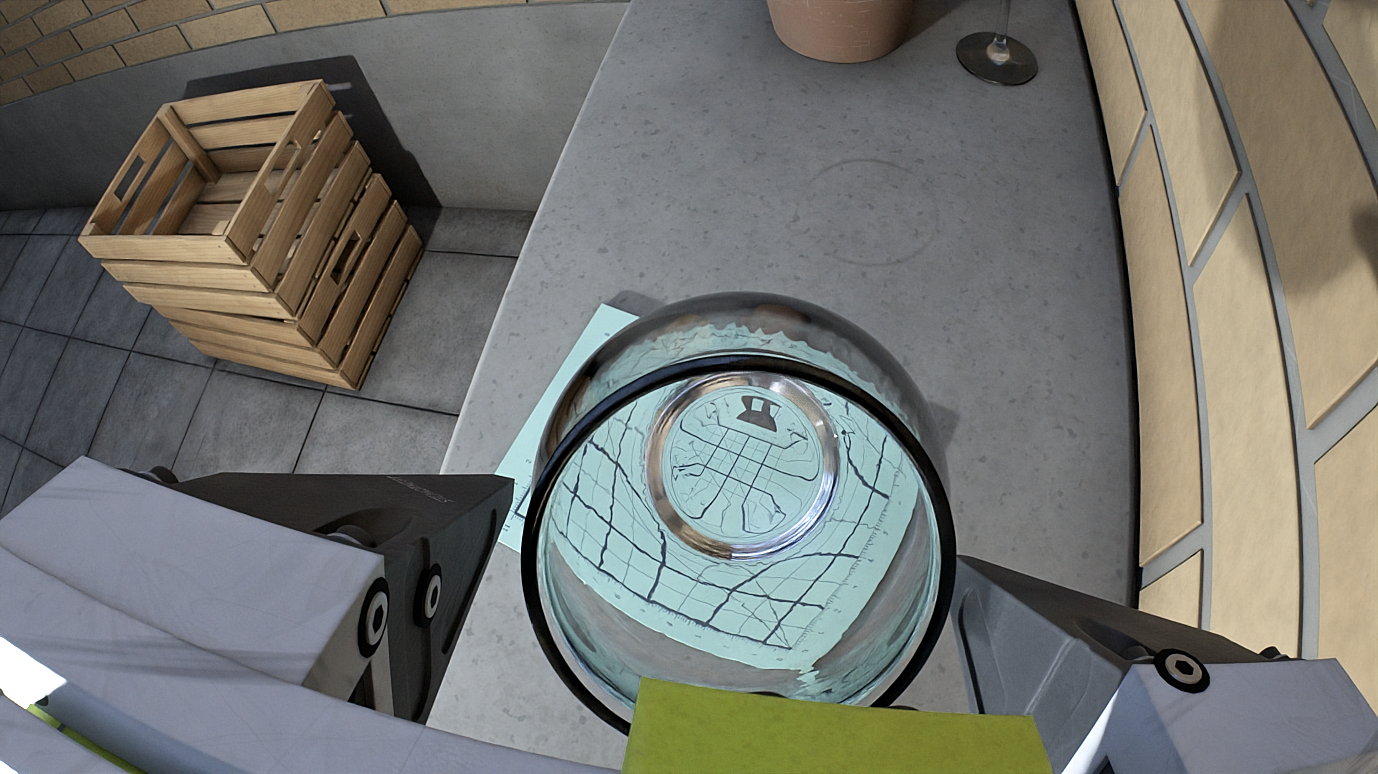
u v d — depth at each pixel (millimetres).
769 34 509
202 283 1010
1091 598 110
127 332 1426
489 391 401
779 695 52
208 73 1166
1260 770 53
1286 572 174
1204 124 268
